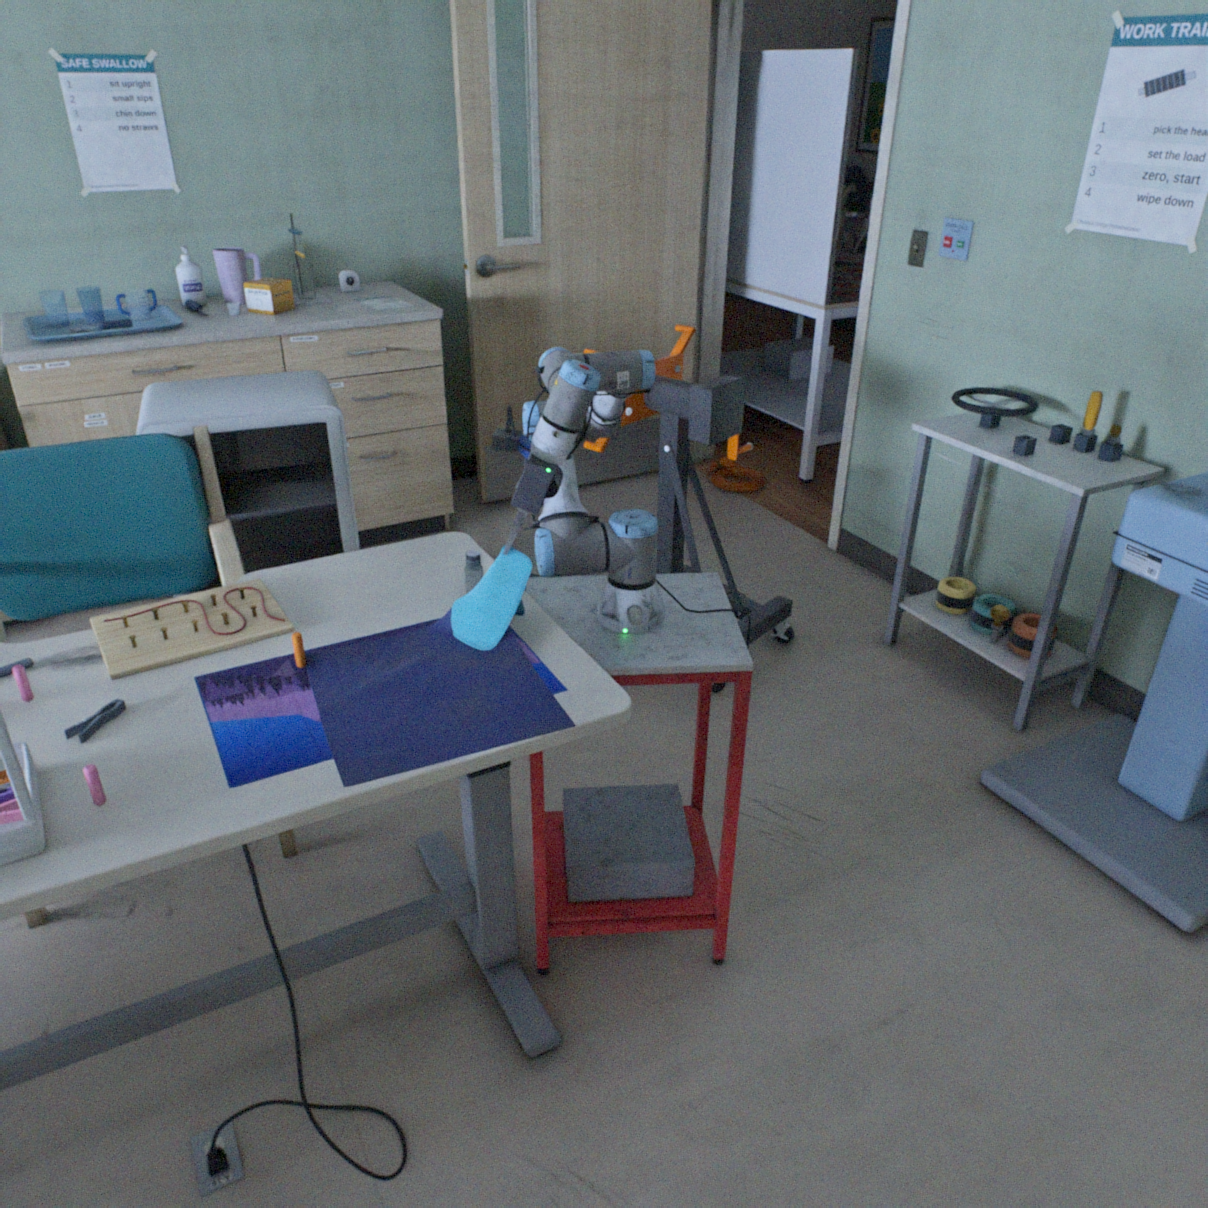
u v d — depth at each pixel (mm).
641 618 1754
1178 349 2510
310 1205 1628
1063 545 2550
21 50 3142
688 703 2936
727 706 2923
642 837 2054
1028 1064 1871
